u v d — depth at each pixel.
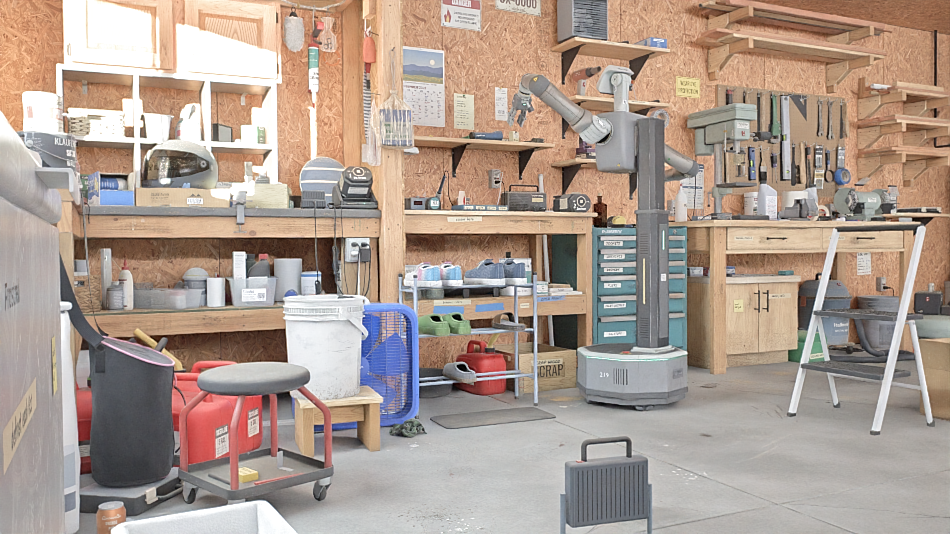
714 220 4.527
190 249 3.881
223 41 3.621
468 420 3.377
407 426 3.167
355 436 3.147
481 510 2.246
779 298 4.929
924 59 6.232
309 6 3.859
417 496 2.377
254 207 3.471
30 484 0.722
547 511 2.233
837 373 3.300
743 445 2.955
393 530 2.092
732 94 5.302
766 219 4.774
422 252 4.413
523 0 4.661
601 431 3.198
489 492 2.411
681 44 5.179
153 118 3.532
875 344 5.720
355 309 2.916
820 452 2.846
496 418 3.413
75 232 2.546
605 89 3.813
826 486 2.443
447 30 4.454
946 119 5.851
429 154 4.420
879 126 5.742
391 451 2.909
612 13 4.938
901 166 6.137
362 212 3.601
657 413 3.535
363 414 3.004
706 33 4.948
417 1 4.373
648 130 3.631
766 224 4.702
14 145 0.602
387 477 2.578
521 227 3.985
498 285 3.661
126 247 3.756
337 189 3.678
